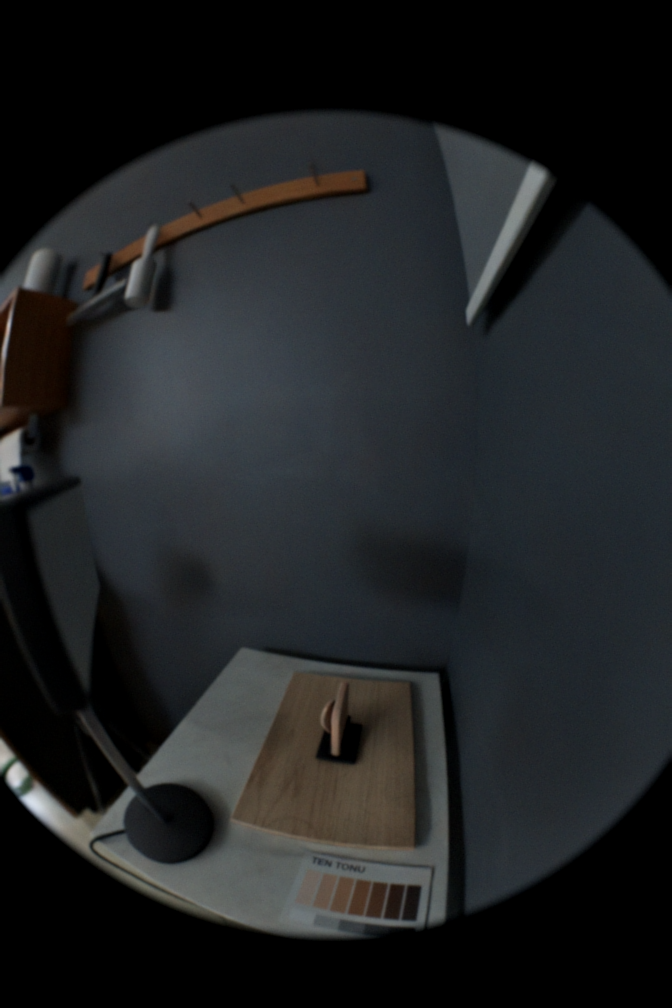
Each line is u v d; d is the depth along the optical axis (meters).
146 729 0.861
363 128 0.269
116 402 0.542
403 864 0.170
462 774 0.278
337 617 0.538
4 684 0.378
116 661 0.774
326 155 0.312
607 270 0.078
